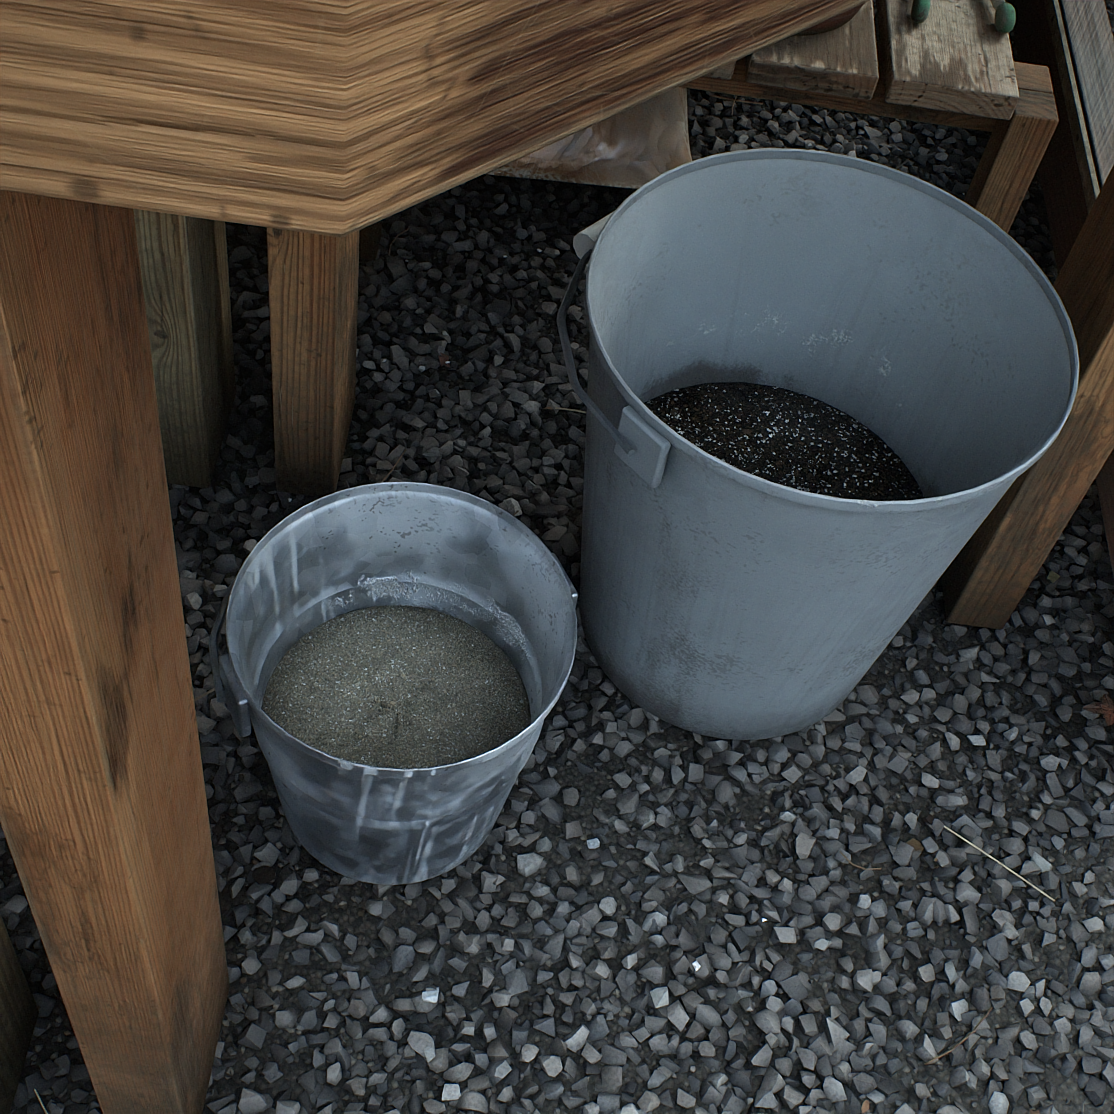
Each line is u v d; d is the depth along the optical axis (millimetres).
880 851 909
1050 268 1242
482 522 817
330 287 865
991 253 839
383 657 849
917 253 874
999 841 921
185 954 647
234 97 197
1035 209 1289
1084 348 828
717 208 867
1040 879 909
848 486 926
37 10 189
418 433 1059
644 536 804
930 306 885
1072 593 1046
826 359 947
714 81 1043
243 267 1143
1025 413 818
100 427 394
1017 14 1393
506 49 210
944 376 895
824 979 856
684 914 871
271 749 772
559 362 1122
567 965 845
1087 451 870
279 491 1015
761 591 785
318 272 857
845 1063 825
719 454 926
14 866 843
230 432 1047
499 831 884
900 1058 835
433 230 1187
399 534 834
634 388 931
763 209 877
